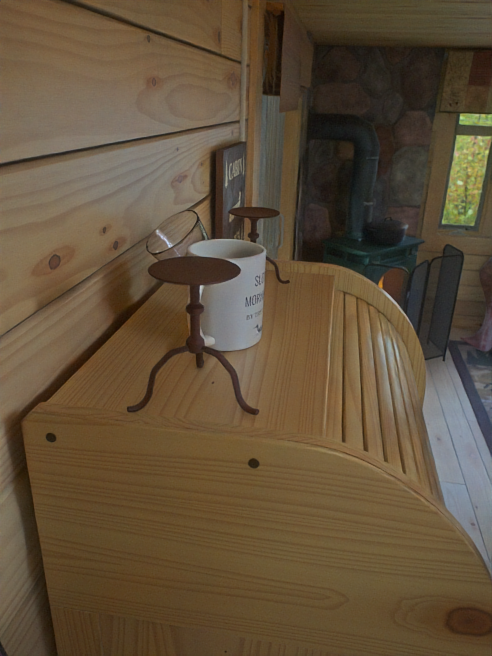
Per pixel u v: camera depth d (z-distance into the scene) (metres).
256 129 1.686
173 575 0.545
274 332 0.716
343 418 0.593
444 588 0.495
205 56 1.100
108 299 0.727
